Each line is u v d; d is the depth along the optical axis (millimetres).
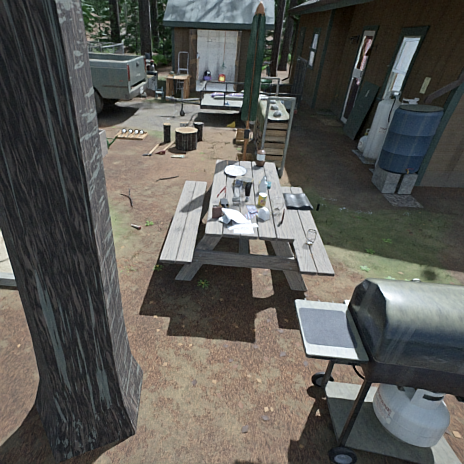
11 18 1050
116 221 4411
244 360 2640
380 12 7889
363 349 1723
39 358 1929
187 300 3187
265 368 2586
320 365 2628
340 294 3336
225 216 3000
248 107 4244
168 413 2266
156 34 21660
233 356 2668
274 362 2635
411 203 5131
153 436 2140
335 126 9015
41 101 1170
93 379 1887
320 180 5821
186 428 2188
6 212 1308
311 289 3384
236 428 2198
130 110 9892
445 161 5499
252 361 2635
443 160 5484
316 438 2168
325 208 4922
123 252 3821
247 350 2721
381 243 4159
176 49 12427
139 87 9172
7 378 2457
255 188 3619
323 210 4866
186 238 3309
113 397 2005
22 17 1056
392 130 5118
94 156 1472
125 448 2078
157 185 5441
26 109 1167
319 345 1734
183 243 3231
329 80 10488
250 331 2890
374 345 1655
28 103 1160
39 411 2227
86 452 2058
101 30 21701
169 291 3286
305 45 12765
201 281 3417
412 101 5454
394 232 4394
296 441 2147
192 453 2065
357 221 4616
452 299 1665
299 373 2560
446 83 5235
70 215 1399
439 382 1661
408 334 1570
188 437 2142
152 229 4270
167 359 2624
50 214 1369
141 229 4261
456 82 4874
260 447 2108
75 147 1277
